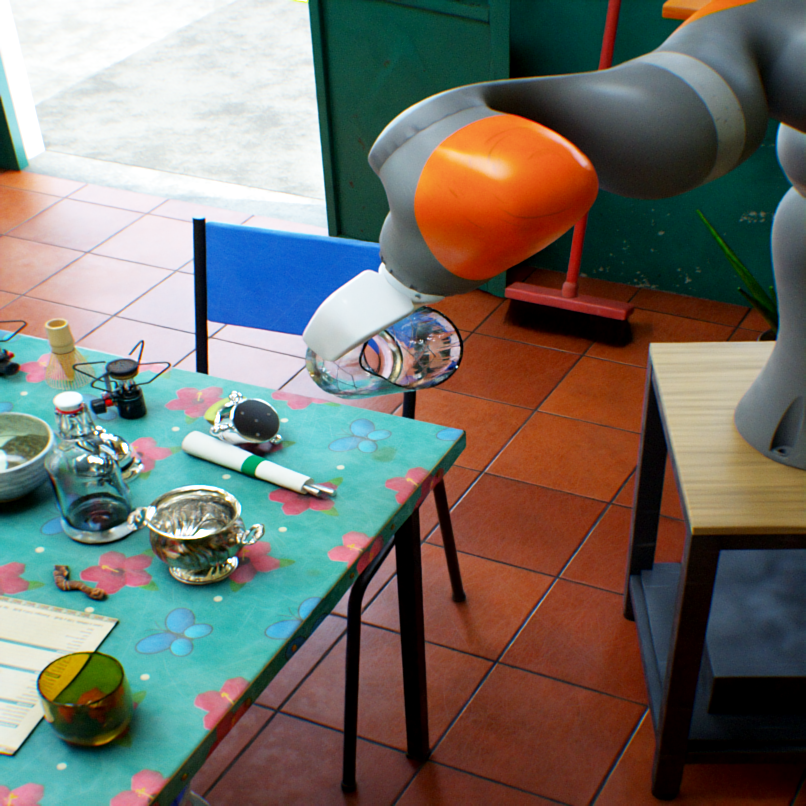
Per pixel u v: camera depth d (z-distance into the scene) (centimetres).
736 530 176.4
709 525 176.3
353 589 201.4
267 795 220.8
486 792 220.1
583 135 118.5
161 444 180.9
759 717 213.1
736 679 207.8
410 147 109.7
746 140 120.6
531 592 257.1
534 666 241.9
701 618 188.1
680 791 219.3
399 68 317.9
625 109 116.1
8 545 165.3
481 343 326.3
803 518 176.9
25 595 158.2
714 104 117.5
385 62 320.0
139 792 135.0
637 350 322.1
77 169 408.6
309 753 227.5
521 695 236.6
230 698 144.6
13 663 149.4
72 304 345.9
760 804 216.8
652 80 116.6
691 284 338.4
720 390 200.4
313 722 232.9
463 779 222.4
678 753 209.4
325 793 220.8
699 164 118.5
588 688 237.4
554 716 232.6
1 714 143.4
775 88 130.1
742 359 206.7
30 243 372.3
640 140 116.9
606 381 312.2
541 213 106.1
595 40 307.0
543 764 224.4
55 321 188.0
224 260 219.6
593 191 108.9
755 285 292.3
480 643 246.8
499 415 302.7
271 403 187.7
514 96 115.9
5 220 383.5
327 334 124.2
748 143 121.1
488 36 298.8
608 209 334.2
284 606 155.6
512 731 230.2
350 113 336.2
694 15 131.0
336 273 214.3
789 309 177.0
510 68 320.2
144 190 396.2
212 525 162.5
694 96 116.7
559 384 311.7
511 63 319.3
